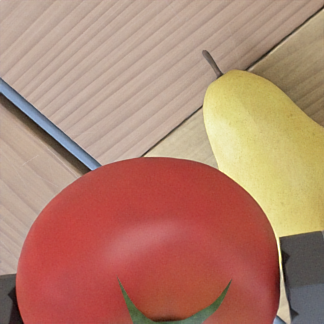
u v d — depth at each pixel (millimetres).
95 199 142
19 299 151
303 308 150
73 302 138
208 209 141
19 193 390
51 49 343
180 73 344
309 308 150
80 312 138
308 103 347
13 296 160
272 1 322
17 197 391
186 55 339
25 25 338
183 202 141
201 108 354
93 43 340
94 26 335
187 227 138
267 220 155
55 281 139
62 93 355
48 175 382
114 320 138
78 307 138
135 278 136
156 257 136
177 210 139
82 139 368
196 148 366
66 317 139
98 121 362
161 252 136
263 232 148
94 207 141
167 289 138
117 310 137
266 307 149
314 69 337
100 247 136
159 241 136
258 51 335
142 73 346
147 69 345
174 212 139
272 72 340
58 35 339
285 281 161
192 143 364
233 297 141
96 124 363
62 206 146
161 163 150
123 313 138
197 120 357
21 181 385
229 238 141
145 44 338
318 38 329
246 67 340
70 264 138
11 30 339
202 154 367
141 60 342
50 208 150
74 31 337
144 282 136
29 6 332
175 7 327
